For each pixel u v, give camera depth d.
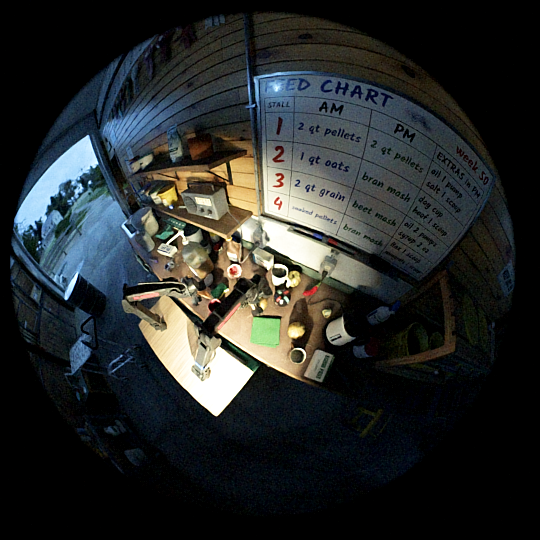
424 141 0.119
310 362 0.610
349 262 0.674
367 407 0.827
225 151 0.536
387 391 0.873
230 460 0.529
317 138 0.341
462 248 0.185
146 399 0.899
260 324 0.753
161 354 0.640
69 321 1.053
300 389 1.134
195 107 0.380
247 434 0.810
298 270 0.950
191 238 1.074
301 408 0.993
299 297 0.849
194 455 0.498
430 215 0.256
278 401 1.067
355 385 0.500
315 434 0.750
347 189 0.424
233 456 0.579
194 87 0.273
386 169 0.283
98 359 1.011
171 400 0.982
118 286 1.932
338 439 0.635
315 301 0.826
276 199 0.638
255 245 0.881
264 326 0.745
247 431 0.836
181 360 0.634
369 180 0.349
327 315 0.768
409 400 0.543
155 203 1.000
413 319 0.606
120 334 1.398
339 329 0.562
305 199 0.559
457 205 0.139
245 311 0.811
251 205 0.767
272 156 0.477
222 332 0.739
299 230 0.652
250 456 0.594
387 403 0.762
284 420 0.917
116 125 0.534
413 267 0.428
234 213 0.792
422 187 0.226
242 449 0.663
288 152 0.434
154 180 1.104
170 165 0.539
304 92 0.219
